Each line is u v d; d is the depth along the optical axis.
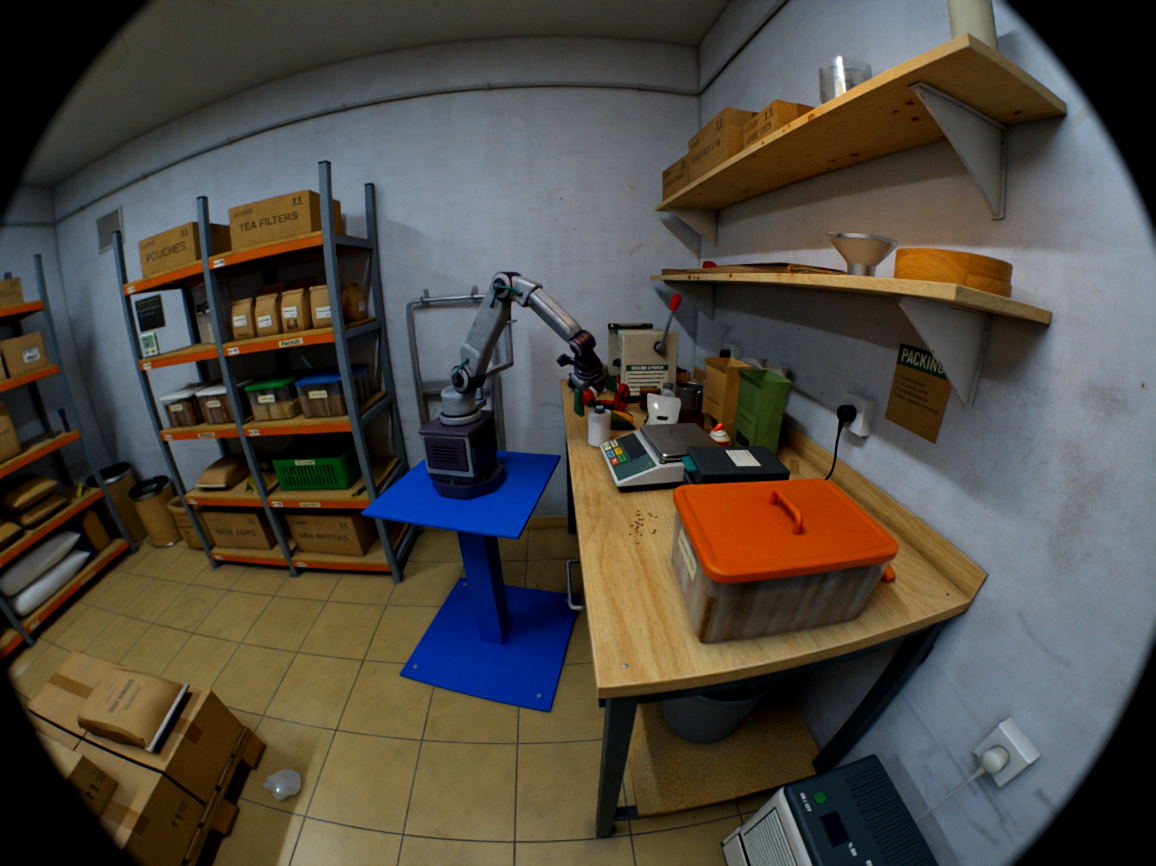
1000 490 0.448
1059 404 0.341
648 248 1.727
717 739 0.875
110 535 1.823
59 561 1.201
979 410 0.491
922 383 0.618
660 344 1.423
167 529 1.841
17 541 0.934
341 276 1.667
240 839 0.617
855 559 0.429
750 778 0.773
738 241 1.350
